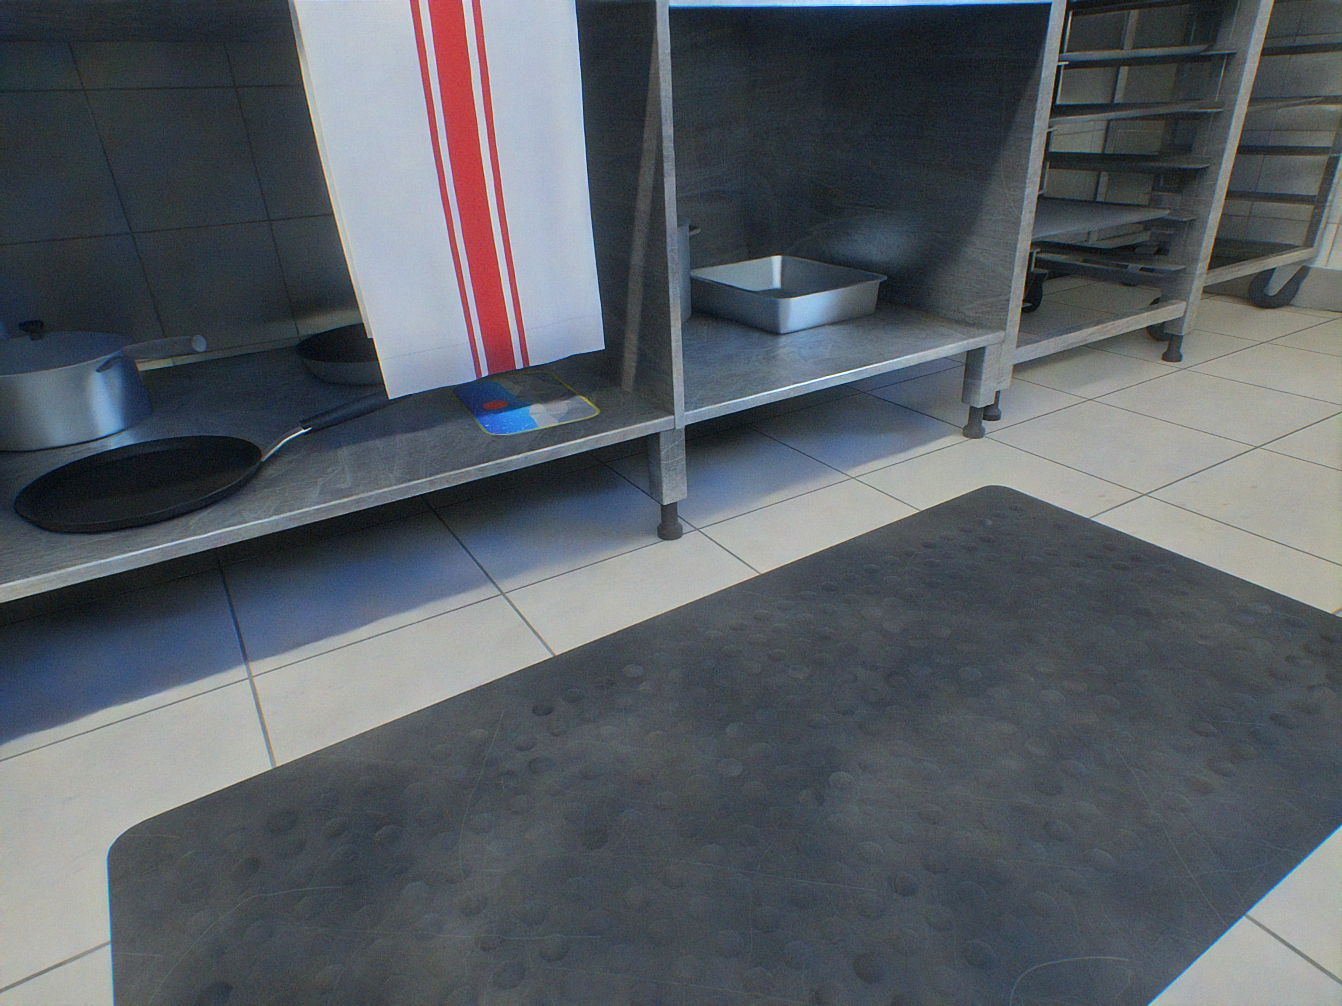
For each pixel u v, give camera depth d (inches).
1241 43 61.80
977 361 56.67
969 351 57.02
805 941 24.99
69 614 43.51
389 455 41.02
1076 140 95.47
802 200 69.18
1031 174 51.73
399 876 27.68
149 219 53.69
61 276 52.46
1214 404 62.84
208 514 35.96
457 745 33.04
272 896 27.25
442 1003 23.82
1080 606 39.74
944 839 28.07
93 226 52.40
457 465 39.58
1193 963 24.38
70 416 43.30
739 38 69.42
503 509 52.19
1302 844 27.72
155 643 40.82
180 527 34.97
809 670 36.26
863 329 57.72
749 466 56.45
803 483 53.73
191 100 52.70
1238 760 30.77
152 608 43.66
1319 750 31.10
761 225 74.54
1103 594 40.52
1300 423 58.94
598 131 43.23
